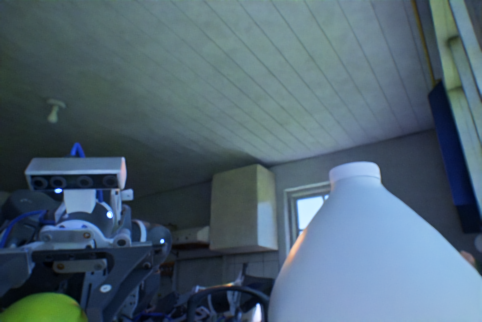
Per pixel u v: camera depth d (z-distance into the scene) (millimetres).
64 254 320
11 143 2726
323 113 2305
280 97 2122
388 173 2595
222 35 1631
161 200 3904
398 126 2479
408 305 177
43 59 1786
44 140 2678
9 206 605
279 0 1443
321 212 255
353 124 2450
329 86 2017
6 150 2852
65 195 346
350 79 1955
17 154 2930
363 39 1657
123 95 2102
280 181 3101
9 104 2187
